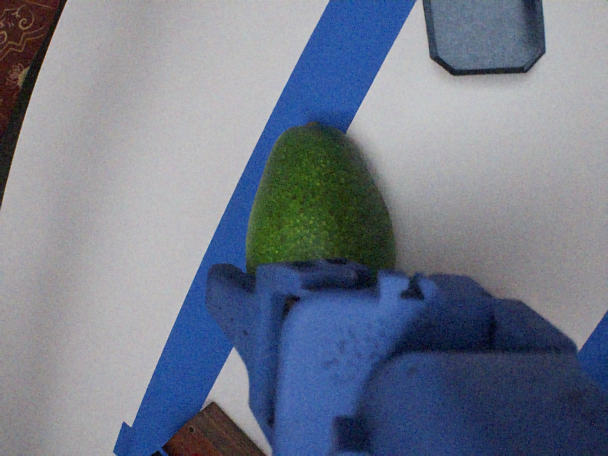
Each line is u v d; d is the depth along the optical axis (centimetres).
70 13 25.1
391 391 6.0
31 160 27.5
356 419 7.0
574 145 16.6
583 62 16.0
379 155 19.5
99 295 26.2
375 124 19.4
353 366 8.8
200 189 22.8
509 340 8.4
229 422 23.4
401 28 18.5
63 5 51.2
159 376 25.2
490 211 18.1
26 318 29.6
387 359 8.8
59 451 30.6
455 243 18.8
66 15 25.2
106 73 24.3
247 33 21.0
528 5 14.2
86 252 26.2
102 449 28.4
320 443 9.1
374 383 6.8
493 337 8.4
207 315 23.5
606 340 16.7
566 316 17.3
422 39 18.3
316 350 8.8
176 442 22.3
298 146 16.9
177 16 22.3
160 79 23.0
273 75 20.8
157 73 23.0
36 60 52.2
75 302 27.2
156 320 24.8
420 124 18.7
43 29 25.6
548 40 16.4
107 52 24.2
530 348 8.8
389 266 16.0
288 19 20.2
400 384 5.9
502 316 8.6
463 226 18.6
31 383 30.6
